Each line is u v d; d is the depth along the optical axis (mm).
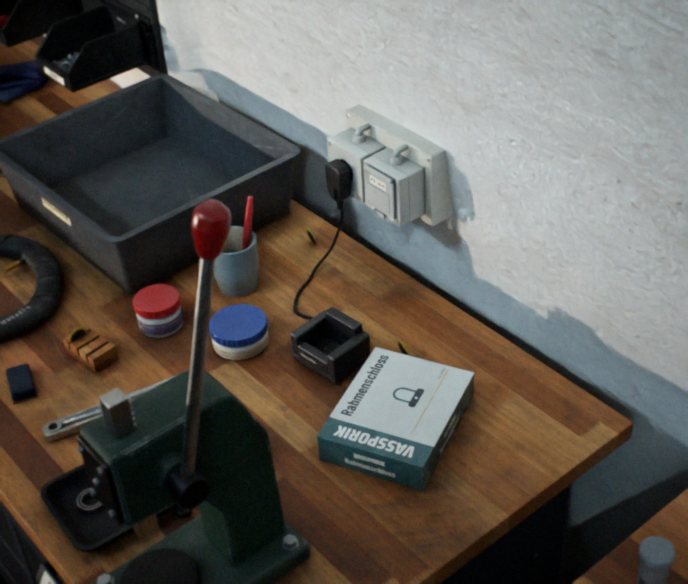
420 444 1439
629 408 1663
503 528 1403
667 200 1324
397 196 1668
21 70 2355
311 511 1418
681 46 1131
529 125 1476
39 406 1594
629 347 1579
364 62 1695
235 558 1312
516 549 1525
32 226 1958
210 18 2034
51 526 1418
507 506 1410
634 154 1319
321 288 1781
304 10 1740
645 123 1268
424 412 1485
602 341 1626
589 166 1428
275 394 1592
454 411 1490
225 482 1236
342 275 1806
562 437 1501
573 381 1743
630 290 1500
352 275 1805
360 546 1371
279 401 1580
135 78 2292
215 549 1341
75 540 1370
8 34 2228
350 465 1466
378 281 1789
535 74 1393
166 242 1774
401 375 1544
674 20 1114
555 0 1239
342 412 1492
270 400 1583
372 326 1701
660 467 1671
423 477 1422
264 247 1877
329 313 1629
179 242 1794
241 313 1674
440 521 1396
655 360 1550
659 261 1420
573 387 1576
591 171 1432
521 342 1793
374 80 1706
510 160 1550
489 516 1399
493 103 1505
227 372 1633
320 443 1465
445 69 1543
